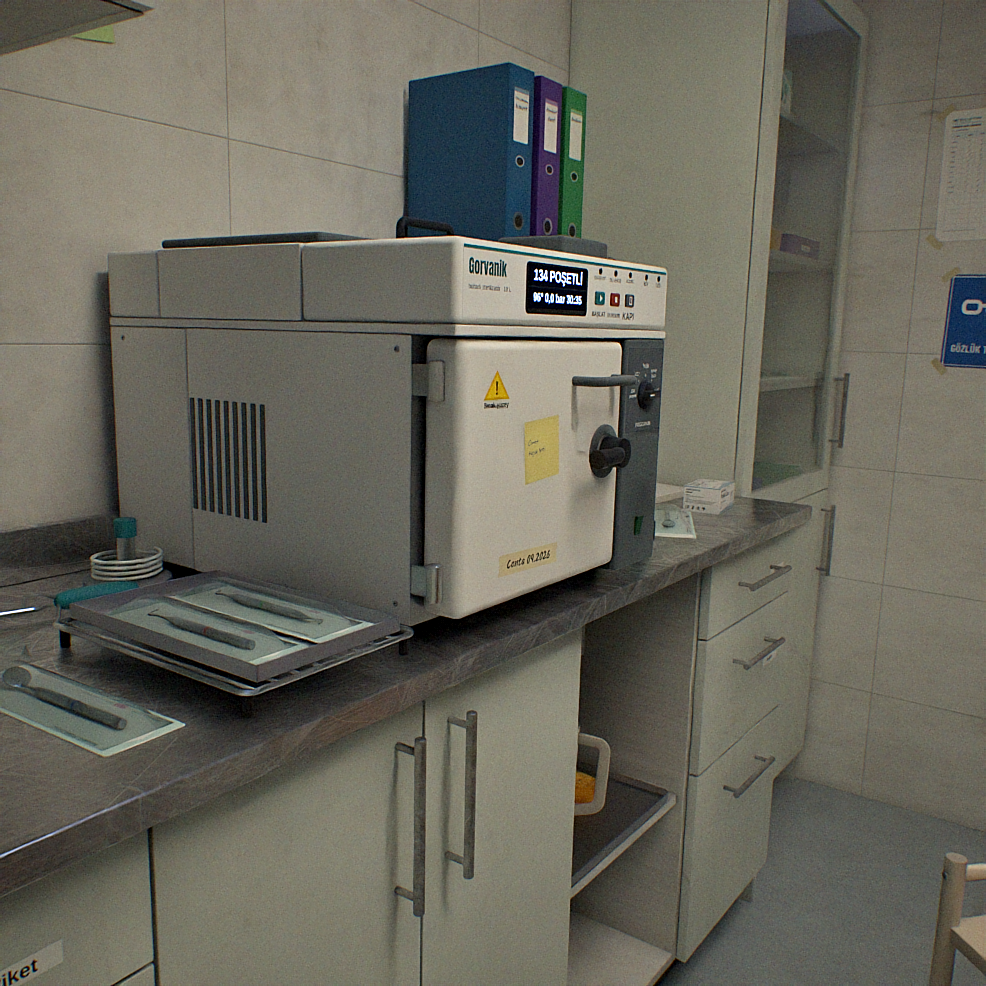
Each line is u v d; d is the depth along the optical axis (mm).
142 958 717
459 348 920
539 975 1247
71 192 1190
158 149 1280
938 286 2264
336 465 1021
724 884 1822
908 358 2325
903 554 2395
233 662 813
